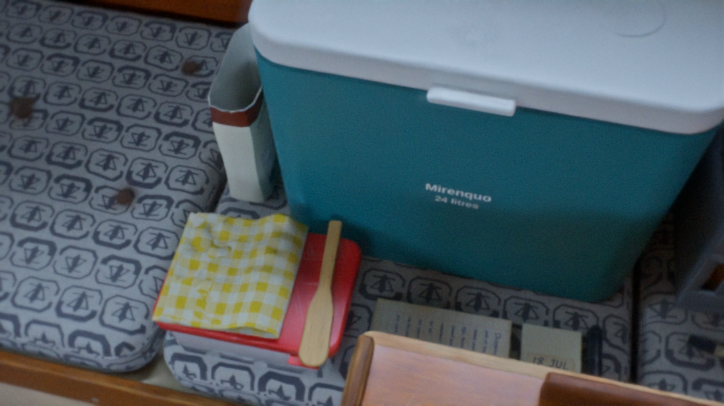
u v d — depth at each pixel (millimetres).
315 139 742
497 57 628
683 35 639
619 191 692
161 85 1084
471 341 845
